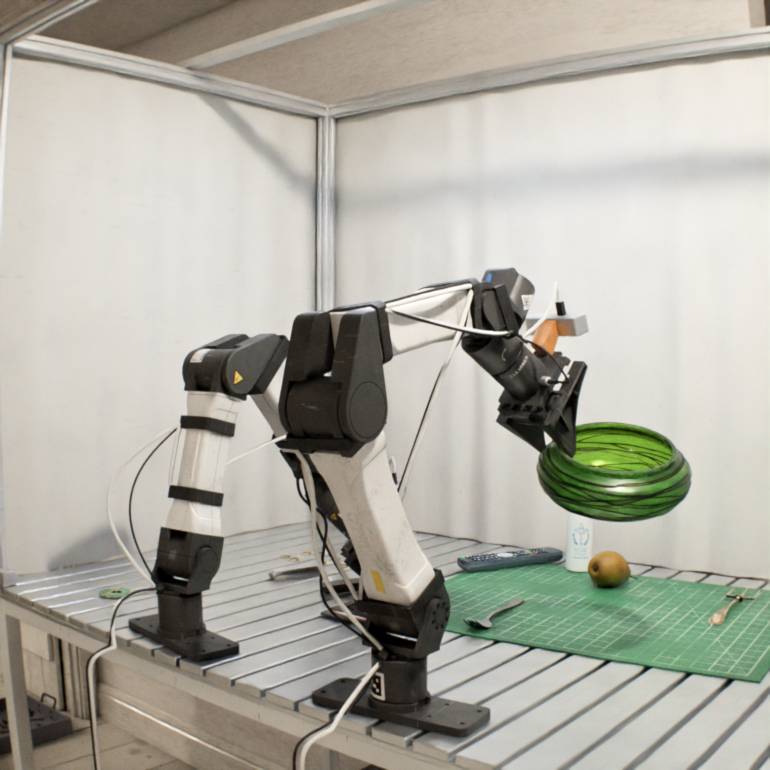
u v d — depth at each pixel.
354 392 0.881
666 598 1.468
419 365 2.033
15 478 1.587
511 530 1.903
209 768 2.666
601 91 1.731
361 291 2.138
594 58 1.699
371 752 0.991
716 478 1.630
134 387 1.783
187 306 1.885
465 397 1.967
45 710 2.989
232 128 1.950
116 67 1.671
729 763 0.854
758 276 1.565
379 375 0.909
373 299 2.113
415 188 2.020
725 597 1.460
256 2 2.431
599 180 1.745
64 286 1.656
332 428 0.891
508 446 1.900
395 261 2.060
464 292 1.043
